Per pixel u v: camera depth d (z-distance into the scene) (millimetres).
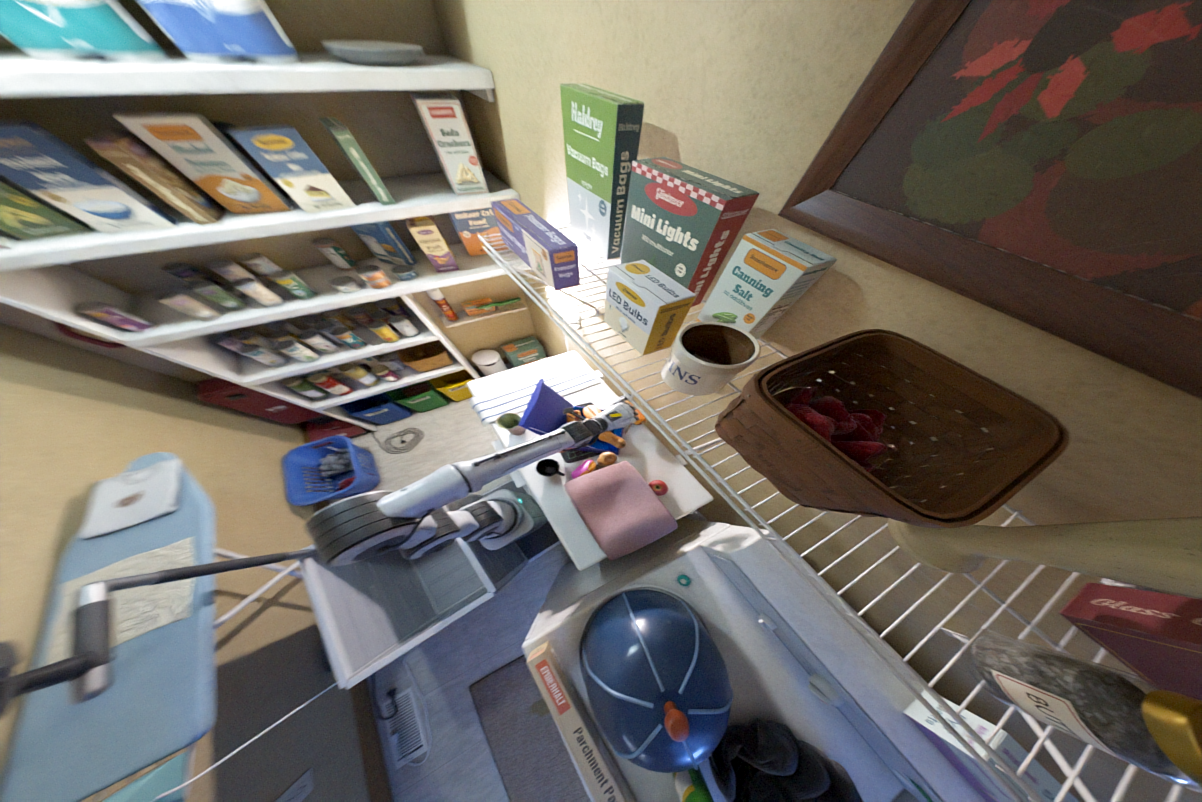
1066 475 278
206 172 678
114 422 984
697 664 477
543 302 499
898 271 293
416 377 1559
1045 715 195
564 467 926
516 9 507
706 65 326
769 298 347
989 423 273
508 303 1582
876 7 218
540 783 1043
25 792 512
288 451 1557
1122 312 200
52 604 663
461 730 1114
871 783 531
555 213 816
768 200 353
